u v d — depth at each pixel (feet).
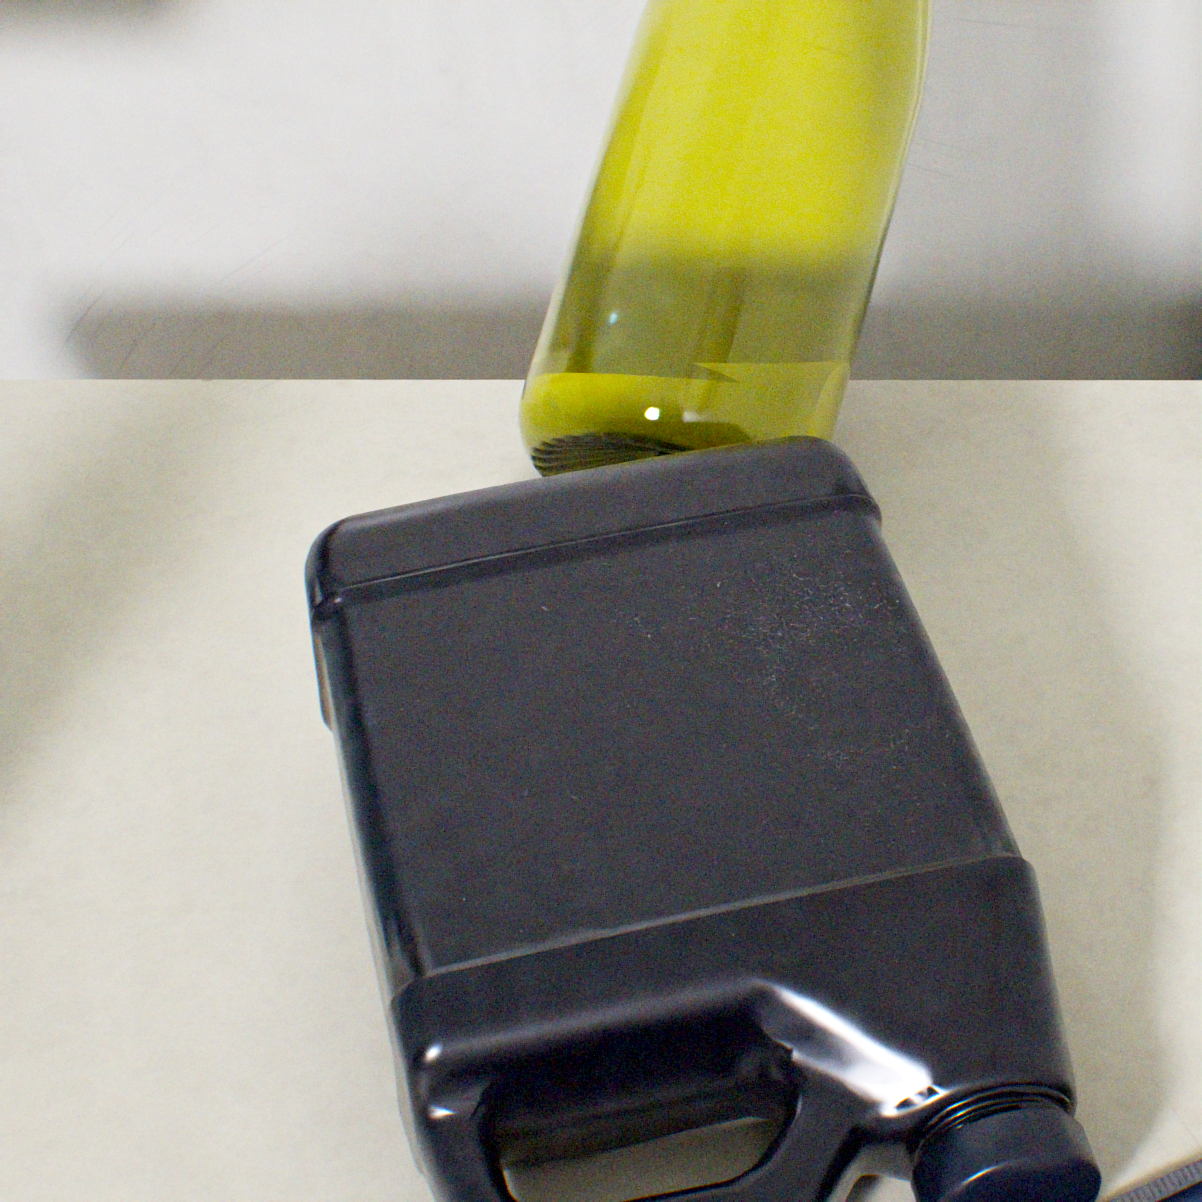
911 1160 2.203
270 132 3.474
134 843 2.534
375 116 3.465
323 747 2.614
